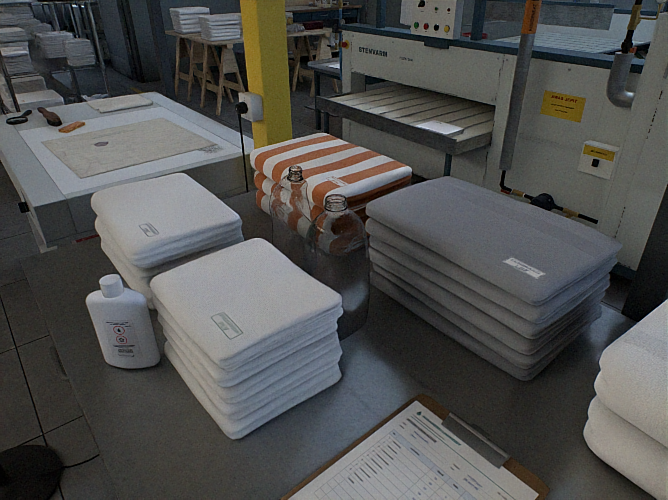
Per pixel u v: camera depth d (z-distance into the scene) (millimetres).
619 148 2308
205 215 999
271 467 678
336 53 8798
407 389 798
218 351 649
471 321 830
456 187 1023
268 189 1271
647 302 944
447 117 3397
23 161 1734
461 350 876
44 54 3630
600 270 819
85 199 1492
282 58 1523
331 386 805
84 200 1491
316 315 719
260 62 1487
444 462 677
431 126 3112
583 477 660
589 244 817
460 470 666
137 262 903
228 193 1793
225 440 717
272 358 703
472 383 808
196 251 965
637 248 2370
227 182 1772
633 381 597
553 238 834
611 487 647
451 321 884
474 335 844
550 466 675
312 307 719
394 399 780
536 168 2918
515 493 637
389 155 3913
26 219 3334
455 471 665
